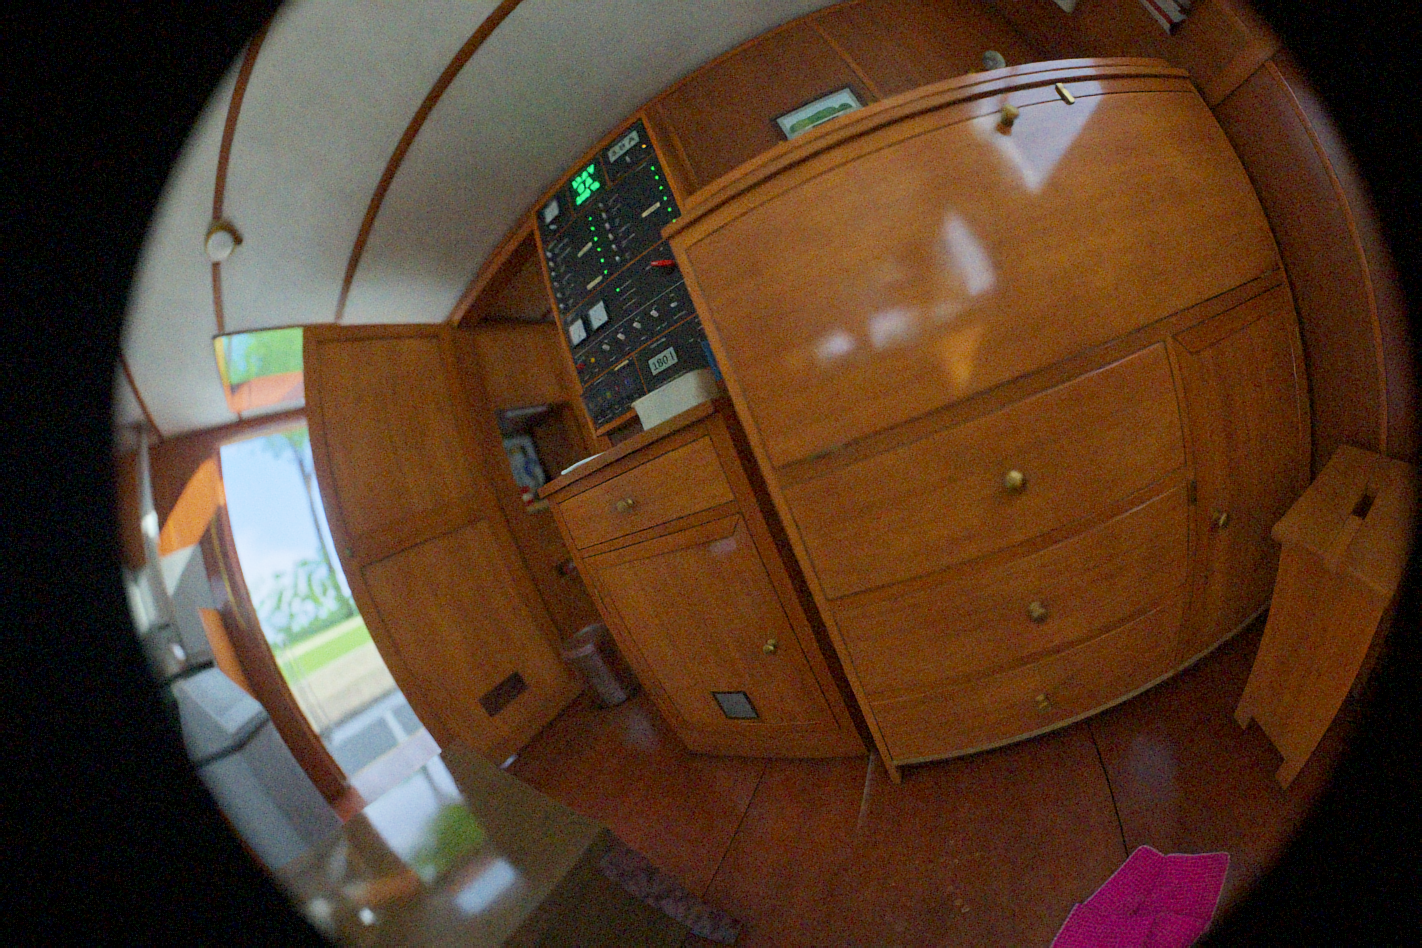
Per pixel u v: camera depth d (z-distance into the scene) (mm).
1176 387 314
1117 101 232
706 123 854
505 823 271
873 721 564
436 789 317
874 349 459
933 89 338
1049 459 406
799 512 534
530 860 211
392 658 728
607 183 914
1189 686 323
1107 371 356
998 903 205
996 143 340
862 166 411
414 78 327
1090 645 411
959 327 418
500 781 368
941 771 558
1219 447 291
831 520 520
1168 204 253
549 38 477
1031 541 431
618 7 473
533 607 1385
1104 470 378
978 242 386
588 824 286
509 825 268
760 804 641
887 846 427
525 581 1402
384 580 828
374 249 739
